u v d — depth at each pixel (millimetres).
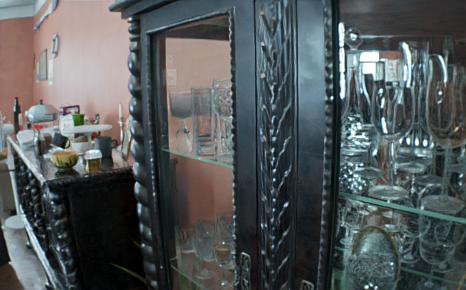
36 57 4623
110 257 1487
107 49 2372
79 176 1356
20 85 4839
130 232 1547
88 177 1373
